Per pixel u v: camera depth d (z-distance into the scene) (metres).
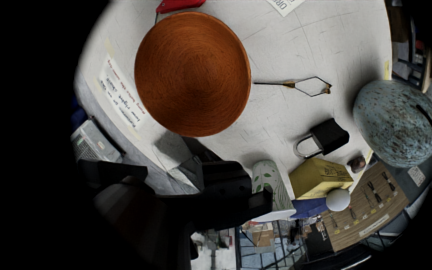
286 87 0.147
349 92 0.166
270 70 0.140
